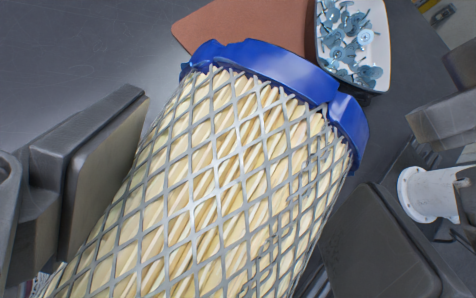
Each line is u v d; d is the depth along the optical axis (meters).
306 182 0.075
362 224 0.077
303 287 0.457
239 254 0.065
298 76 0.072
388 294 0.061
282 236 0.072
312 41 0.557
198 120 0.074
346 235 0.081
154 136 0.081
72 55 0.431
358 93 0.585
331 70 0.575
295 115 0.075
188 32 0.514
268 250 0.067
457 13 1.569
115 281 0.061
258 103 0.072
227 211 0.067
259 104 0.072
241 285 0.067
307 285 0.456
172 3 0.523
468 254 1.740
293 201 0.073
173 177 0.071
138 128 0.073
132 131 0.067
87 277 0.066
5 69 0.393
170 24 0.509
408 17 0.799
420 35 0.797
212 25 0.537
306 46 0.586
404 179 0.558
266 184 0.068
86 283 0.066
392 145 0.634
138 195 0.072
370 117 0.632
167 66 0.484
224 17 0.553
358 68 0.626
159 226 0.064
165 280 0.060
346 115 0.076
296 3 0.639
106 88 0.437
